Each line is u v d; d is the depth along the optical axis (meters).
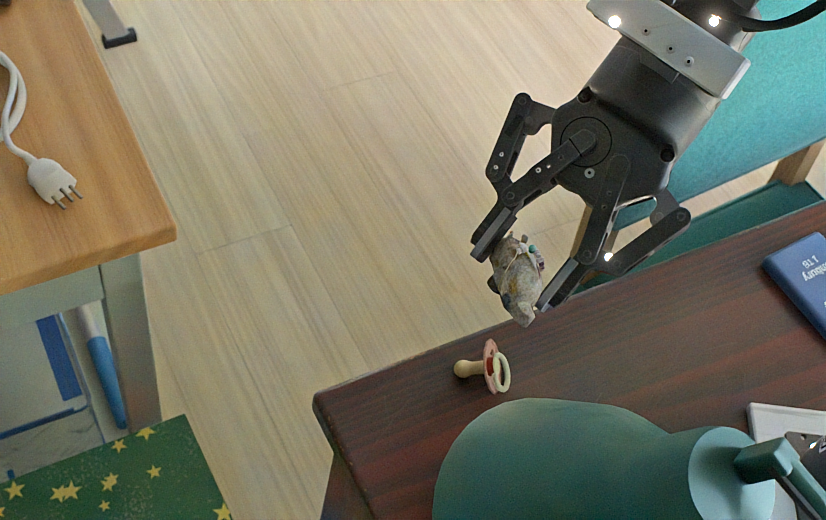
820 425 0.771
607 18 0.509
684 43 0.492
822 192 1.992
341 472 0.792
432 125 1.967
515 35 2.152
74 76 0.950
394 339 1.676
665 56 0.498
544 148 1.966
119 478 0.953
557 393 0.773
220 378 1.599
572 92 2.069
